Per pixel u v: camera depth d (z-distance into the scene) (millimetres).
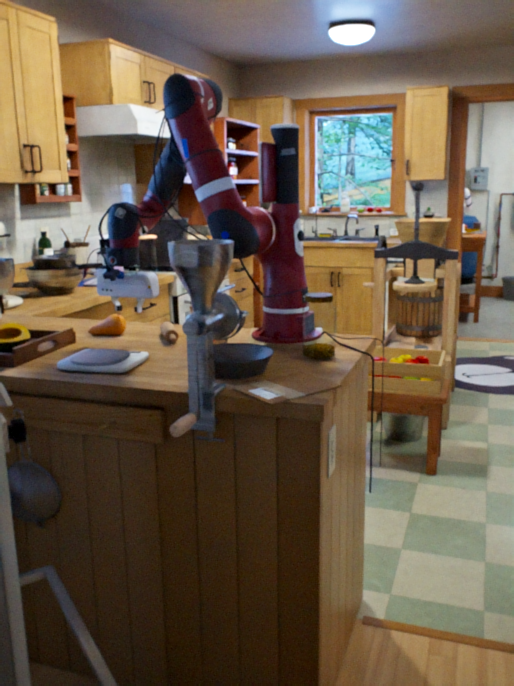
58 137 3075
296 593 1607
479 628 2080
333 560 1717
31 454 1786
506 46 5292
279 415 1452
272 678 1686
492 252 8032
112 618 1819
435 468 3169
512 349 5556
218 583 1677
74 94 3555
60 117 3079
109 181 4086
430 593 2263
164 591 1739
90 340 2054
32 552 1864
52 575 1444
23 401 1730
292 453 1528
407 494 2990
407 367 3097
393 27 4622
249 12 4163
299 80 5882
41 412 1718
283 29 4630
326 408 1438
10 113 2770
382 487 3063
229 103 5802
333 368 1694
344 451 1771
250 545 1620
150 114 3654
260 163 1780
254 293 5738
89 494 1751
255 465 1567
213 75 5489
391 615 2150
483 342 5817
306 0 3914
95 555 1790
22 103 2827
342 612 1889
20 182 2848
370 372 3161
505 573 2371
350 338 2012
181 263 1393
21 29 2792
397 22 4480
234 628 1691
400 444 3566
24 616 1930
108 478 1718
